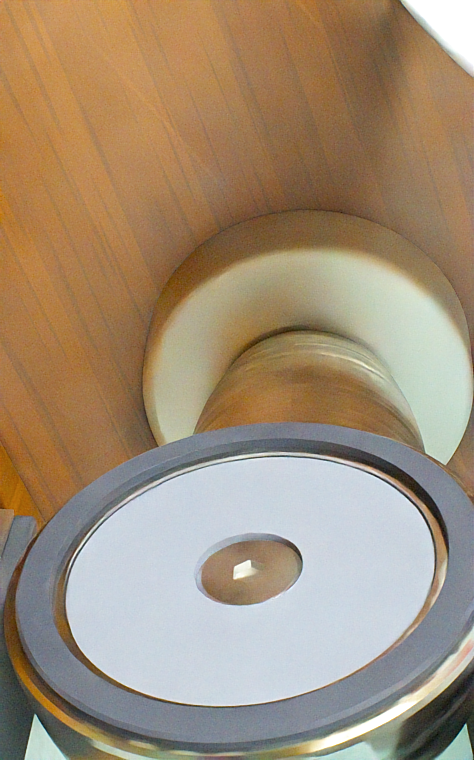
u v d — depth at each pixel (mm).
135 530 86
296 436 92
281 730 65
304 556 80
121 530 86
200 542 84
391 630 72
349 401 132
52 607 79
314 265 148
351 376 136
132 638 76
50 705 71
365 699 66
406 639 70
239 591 79
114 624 77
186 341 155
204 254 156
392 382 144
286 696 69
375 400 134
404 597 75
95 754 69
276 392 133
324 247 147
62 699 71
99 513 88
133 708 68
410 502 84
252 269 149
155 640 75
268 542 83
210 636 75
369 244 150
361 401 132
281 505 86
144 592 80
